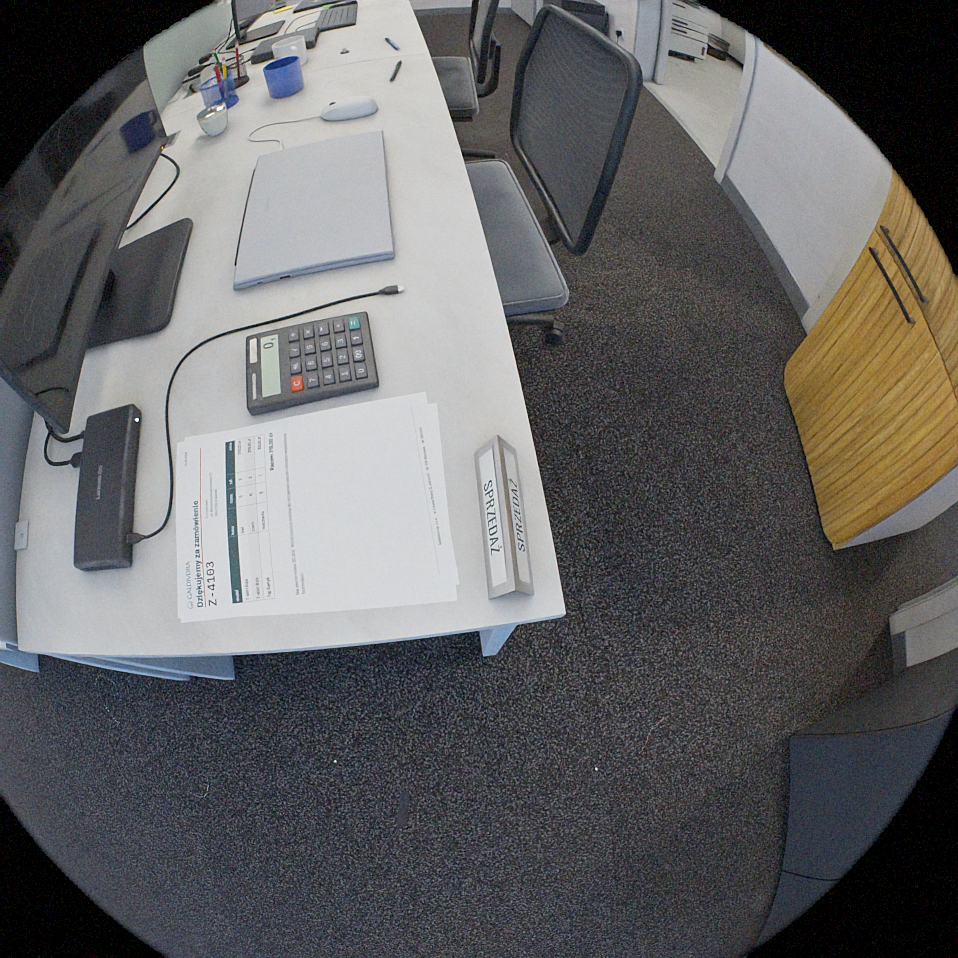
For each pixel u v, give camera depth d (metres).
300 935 0.972
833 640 1.198
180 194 0.779
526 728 1.177
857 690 1.138
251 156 0.801
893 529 1.177
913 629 1.060
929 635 0.961
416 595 0.545
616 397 1.444
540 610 0.538
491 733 1.176
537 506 0.573
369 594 0.546
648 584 1.279
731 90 2.226
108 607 0.542
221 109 0.787
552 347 1.499
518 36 2.334
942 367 0.663
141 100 0.545
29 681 1.189
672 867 1.025
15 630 0.527
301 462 0.594
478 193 1.104
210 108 0.780
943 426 0.700
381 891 1.037
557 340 1.480
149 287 0.682
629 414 1.427
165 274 0.688
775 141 1.273
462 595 0.545
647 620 1.250
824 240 1.261
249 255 0.682
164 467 0.598
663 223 1.679
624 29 1.864
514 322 1.408
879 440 0.981
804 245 1.389
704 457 1.383
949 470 0.722
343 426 0.607
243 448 0.602
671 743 1.146
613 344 1.501
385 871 1.058
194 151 0.834
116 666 0.885
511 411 0.609
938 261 0.521
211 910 0.979
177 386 0.635
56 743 1.127
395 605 0.542
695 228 1.677
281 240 0.688
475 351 0.635
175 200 0.774
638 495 1.353
